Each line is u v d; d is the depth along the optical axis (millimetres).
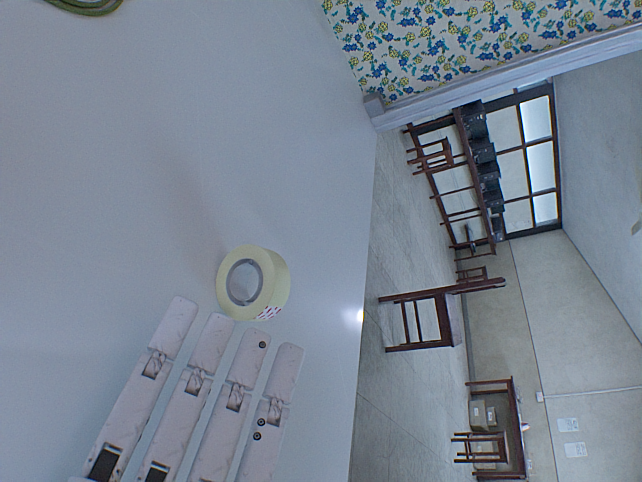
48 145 177
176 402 151
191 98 287
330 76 615
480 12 628
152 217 231
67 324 169
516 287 7012
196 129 286
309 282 398
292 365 182
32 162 168
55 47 188
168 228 241
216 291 268
